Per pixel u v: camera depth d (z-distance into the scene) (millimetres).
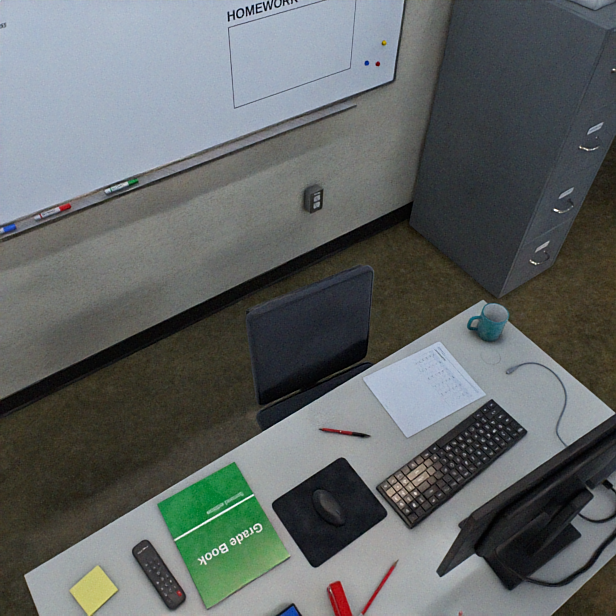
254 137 2249
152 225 2281
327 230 2963
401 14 2313
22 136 1753
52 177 1893
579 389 1722
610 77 2149
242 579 1360
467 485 1526
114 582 1359
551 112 2234
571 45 2055
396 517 1469
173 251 2435
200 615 1318
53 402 2509
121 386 2567
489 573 1388
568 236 3239
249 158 2351
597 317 2870
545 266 3036
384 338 2763
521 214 2573
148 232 2292
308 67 2212
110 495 2253
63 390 2548
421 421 1641
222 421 2466
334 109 2385
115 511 2214
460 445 1579
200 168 2239
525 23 2165
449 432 1609
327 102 2383
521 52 2230
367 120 2613
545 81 2199
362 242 3178
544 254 2916
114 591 1339
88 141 1886
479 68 2424
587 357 2714
